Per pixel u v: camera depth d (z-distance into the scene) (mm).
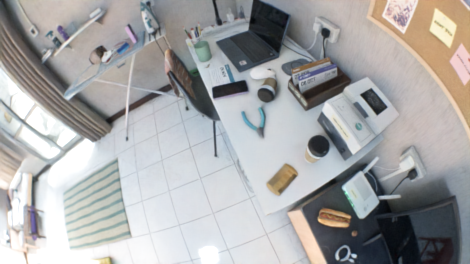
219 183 1274
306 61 713
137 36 1084
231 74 751
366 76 502
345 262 450
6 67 381
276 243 988
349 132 409
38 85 781
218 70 780
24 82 642
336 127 465
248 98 671
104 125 1629
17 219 813
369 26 371
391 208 517
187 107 1667
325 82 568
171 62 806
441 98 199
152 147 1537
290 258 913
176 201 1252
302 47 828
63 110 1156
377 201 512
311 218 585
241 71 743
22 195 1121
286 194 476
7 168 891
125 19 1036
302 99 585
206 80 763
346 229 523
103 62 1017
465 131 116
